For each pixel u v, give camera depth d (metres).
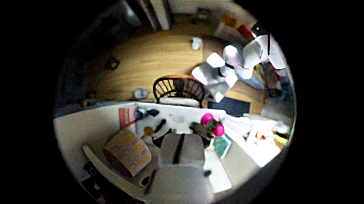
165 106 0.666
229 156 0.384
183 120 0.667
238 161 0.264
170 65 1.347
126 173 0.268
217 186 0.227
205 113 0.631
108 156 0.268
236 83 1.214
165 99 0.722
